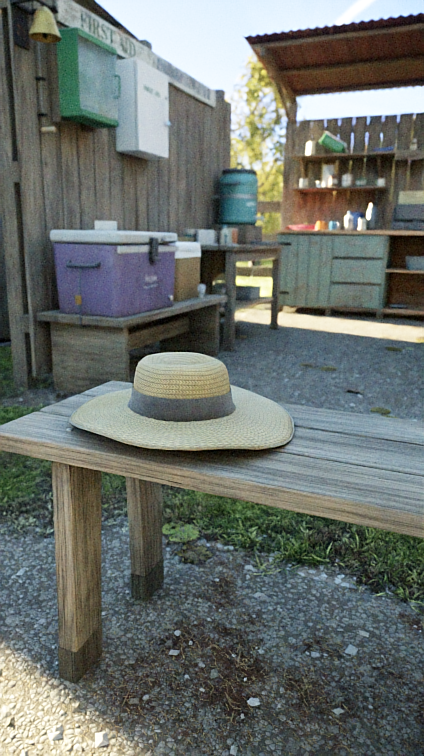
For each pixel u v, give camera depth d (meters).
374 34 4.732
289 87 5.859
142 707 0.944
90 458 0.836
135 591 1.216
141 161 3.454
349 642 1.104
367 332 4.782
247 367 3.417
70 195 2.866
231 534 1.467
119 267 2.541
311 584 1.285
